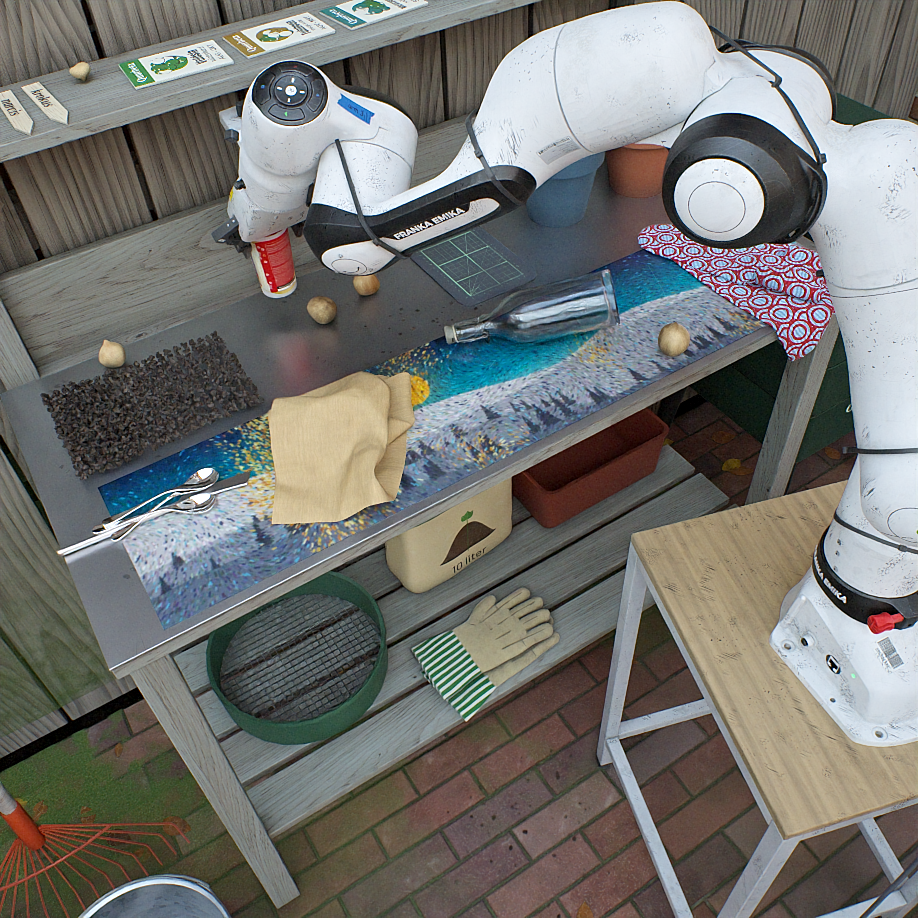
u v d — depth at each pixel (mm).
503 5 1115
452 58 1302
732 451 2207
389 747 1444
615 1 1398
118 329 1245
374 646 1576
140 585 950
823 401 1652
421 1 1101
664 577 1126
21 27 979
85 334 1222
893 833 1558
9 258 1128
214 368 1177
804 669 1018
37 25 987
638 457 1740
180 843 1607
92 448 1078
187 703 1020
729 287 1251
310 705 1501
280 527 995
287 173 901
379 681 1497
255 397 1134
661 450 1869
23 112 941
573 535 1726
